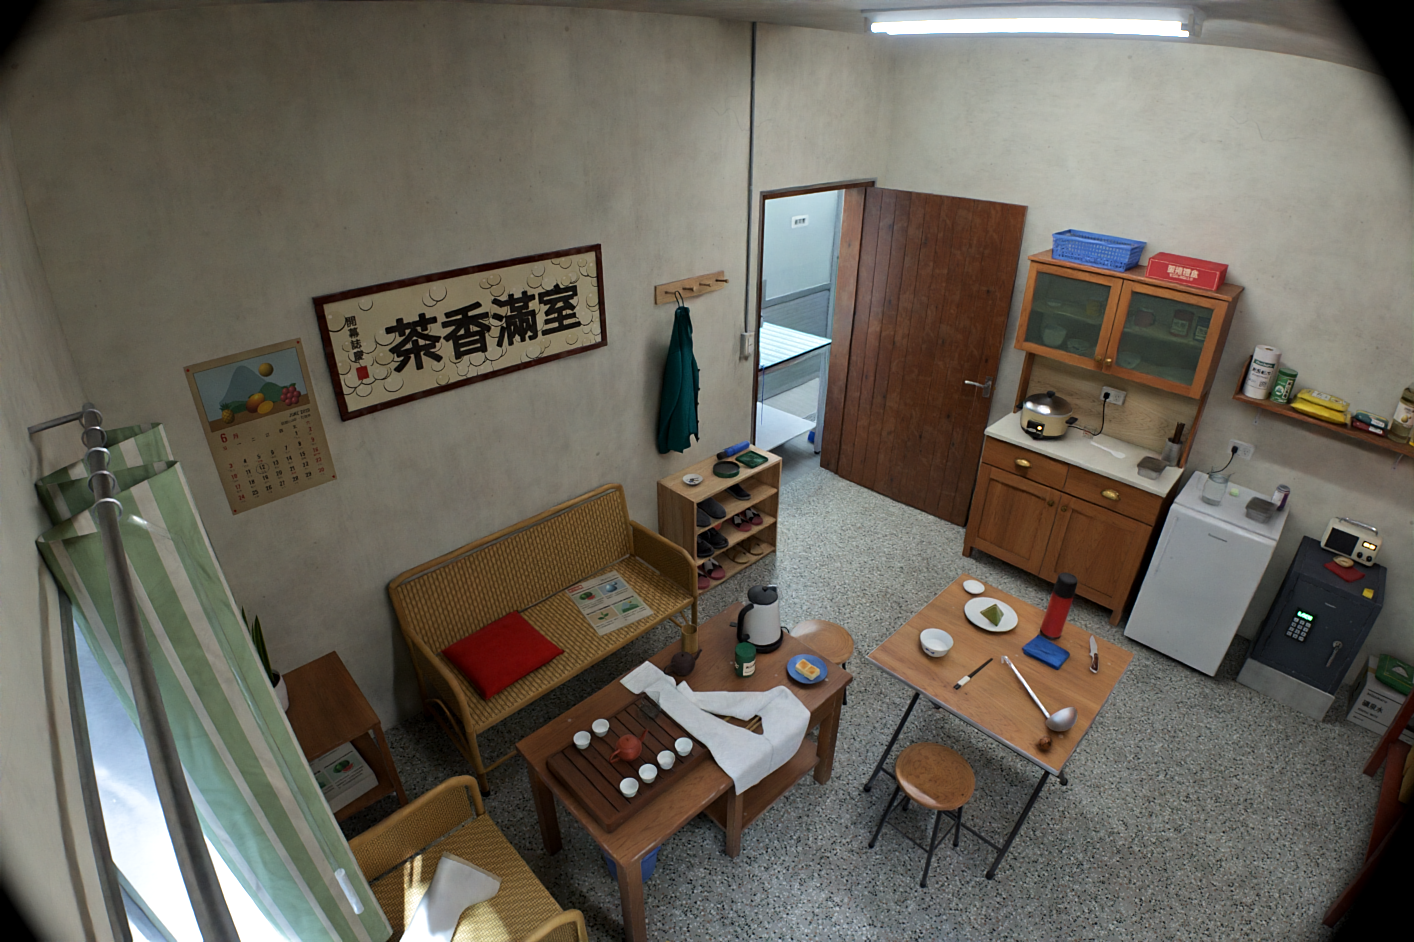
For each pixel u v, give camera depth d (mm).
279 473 2390
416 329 2553
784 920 2337
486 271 2665
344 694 2547
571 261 2910
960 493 4420
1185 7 1841
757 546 4246
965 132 3779
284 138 2037
